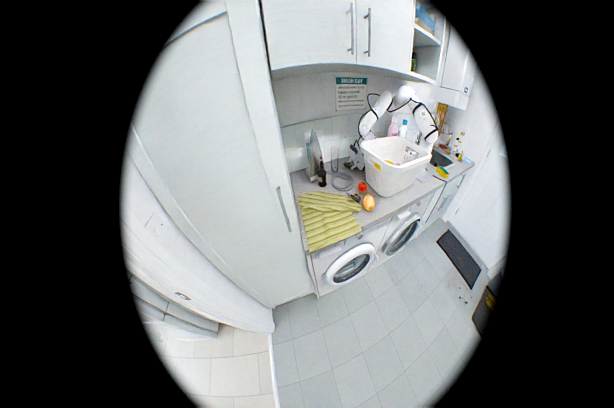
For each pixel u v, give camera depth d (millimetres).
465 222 1166
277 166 357
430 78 566
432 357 601
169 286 247
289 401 600
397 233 856
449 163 944
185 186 279
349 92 761
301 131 819
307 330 967
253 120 269
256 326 723
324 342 890
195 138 235
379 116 711
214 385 596
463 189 1096
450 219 1412
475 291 756
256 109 259
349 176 833
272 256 591
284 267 680
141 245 173
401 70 474
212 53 161
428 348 658
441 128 1115
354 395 596
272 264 629
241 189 360
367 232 710
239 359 784
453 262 1048
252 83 225
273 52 335
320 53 379
